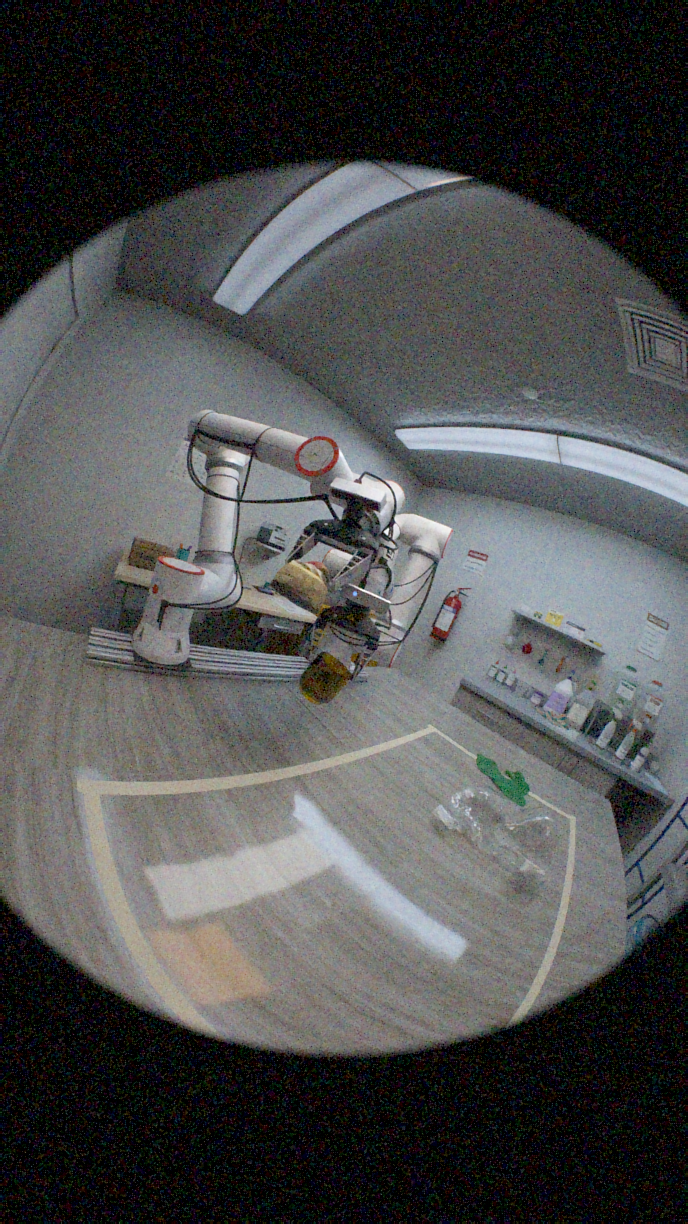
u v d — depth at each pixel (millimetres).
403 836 365
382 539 578
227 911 149
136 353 784
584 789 649
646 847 374
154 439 1156
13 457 537
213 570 634
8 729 149
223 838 253
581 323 308
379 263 439
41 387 456
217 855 222
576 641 1493
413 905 219
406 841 354
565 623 1655
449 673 2248
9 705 178
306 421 1716
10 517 667
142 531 1338
